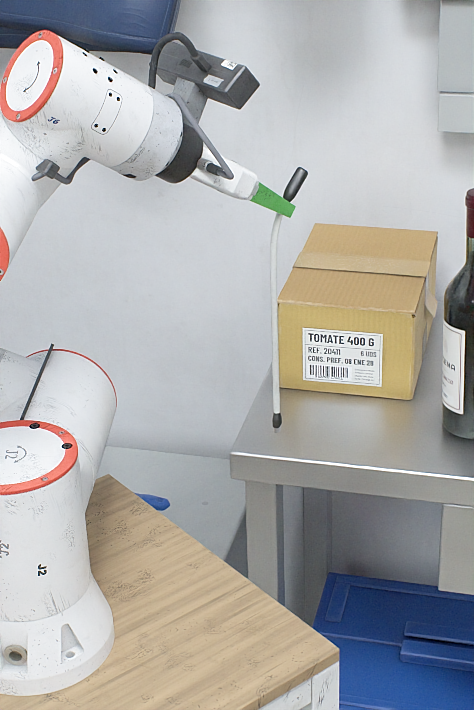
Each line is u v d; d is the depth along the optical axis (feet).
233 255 6.353
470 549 5.019
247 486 5.224
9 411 4.015
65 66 3.413
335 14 5.678
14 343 6.915
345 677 6.057
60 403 4.054
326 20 5.700
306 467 4.992
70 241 6.538
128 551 4.484
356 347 5.293
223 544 6.154
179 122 3.697
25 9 5.493
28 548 3.695
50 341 6.853
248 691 3.865
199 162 3.785
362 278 5.450
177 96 3.739
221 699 3.839
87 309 6.704
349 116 5.880
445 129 5.601
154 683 3.907
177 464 6.771
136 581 4.338
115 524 4.625
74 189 6.394
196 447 6.947
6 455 3.756
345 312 5.230
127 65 6.022
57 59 3.410
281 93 5.906
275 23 5.761
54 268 6.635
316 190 6.087
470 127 5.570
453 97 5.527
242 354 6.606
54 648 3.852
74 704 3.838
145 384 6.836
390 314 5.185
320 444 5.075
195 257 6.409
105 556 4.463
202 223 6.312
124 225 6.421
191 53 3.686
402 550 6.939
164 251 6.435
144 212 6.360
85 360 4.323
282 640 4.059
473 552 5.022
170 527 4.600
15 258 6.664
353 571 7.083
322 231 5.891
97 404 4.199
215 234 6.323
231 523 6.300
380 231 5.869
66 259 6.593
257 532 5.321
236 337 6.567
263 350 6.565
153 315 6.625
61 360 4.272
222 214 6.263
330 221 6.144
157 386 6.823
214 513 6.377
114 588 4.309
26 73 3.501
